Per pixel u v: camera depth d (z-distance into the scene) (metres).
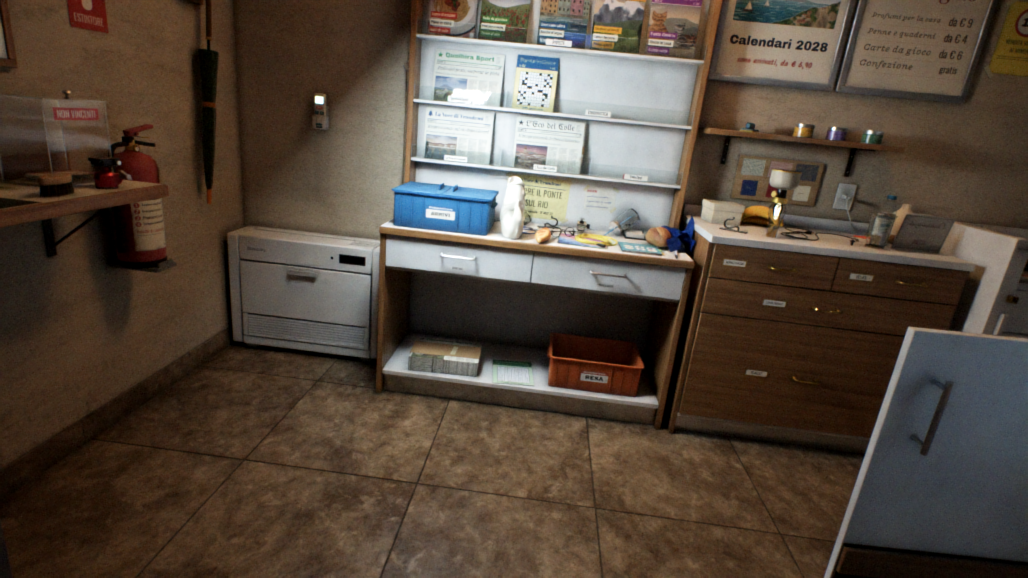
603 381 2.410
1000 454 1.114
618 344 2.648
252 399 2.324
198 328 2.529
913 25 2.291
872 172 2.478
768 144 2.481
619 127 2.493
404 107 2.570
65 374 1.832
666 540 1.758
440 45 2.457
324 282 2.631
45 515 1.610
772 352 2.223
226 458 1.937
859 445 2.373
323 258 2.600
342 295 2.642
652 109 2.459
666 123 2.471
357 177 2.686
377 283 2.613
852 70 2.359
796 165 2.487
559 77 2.454
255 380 2.480
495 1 2.358
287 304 2.681
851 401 2.255
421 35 2.359
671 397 2.416
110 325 2.001
